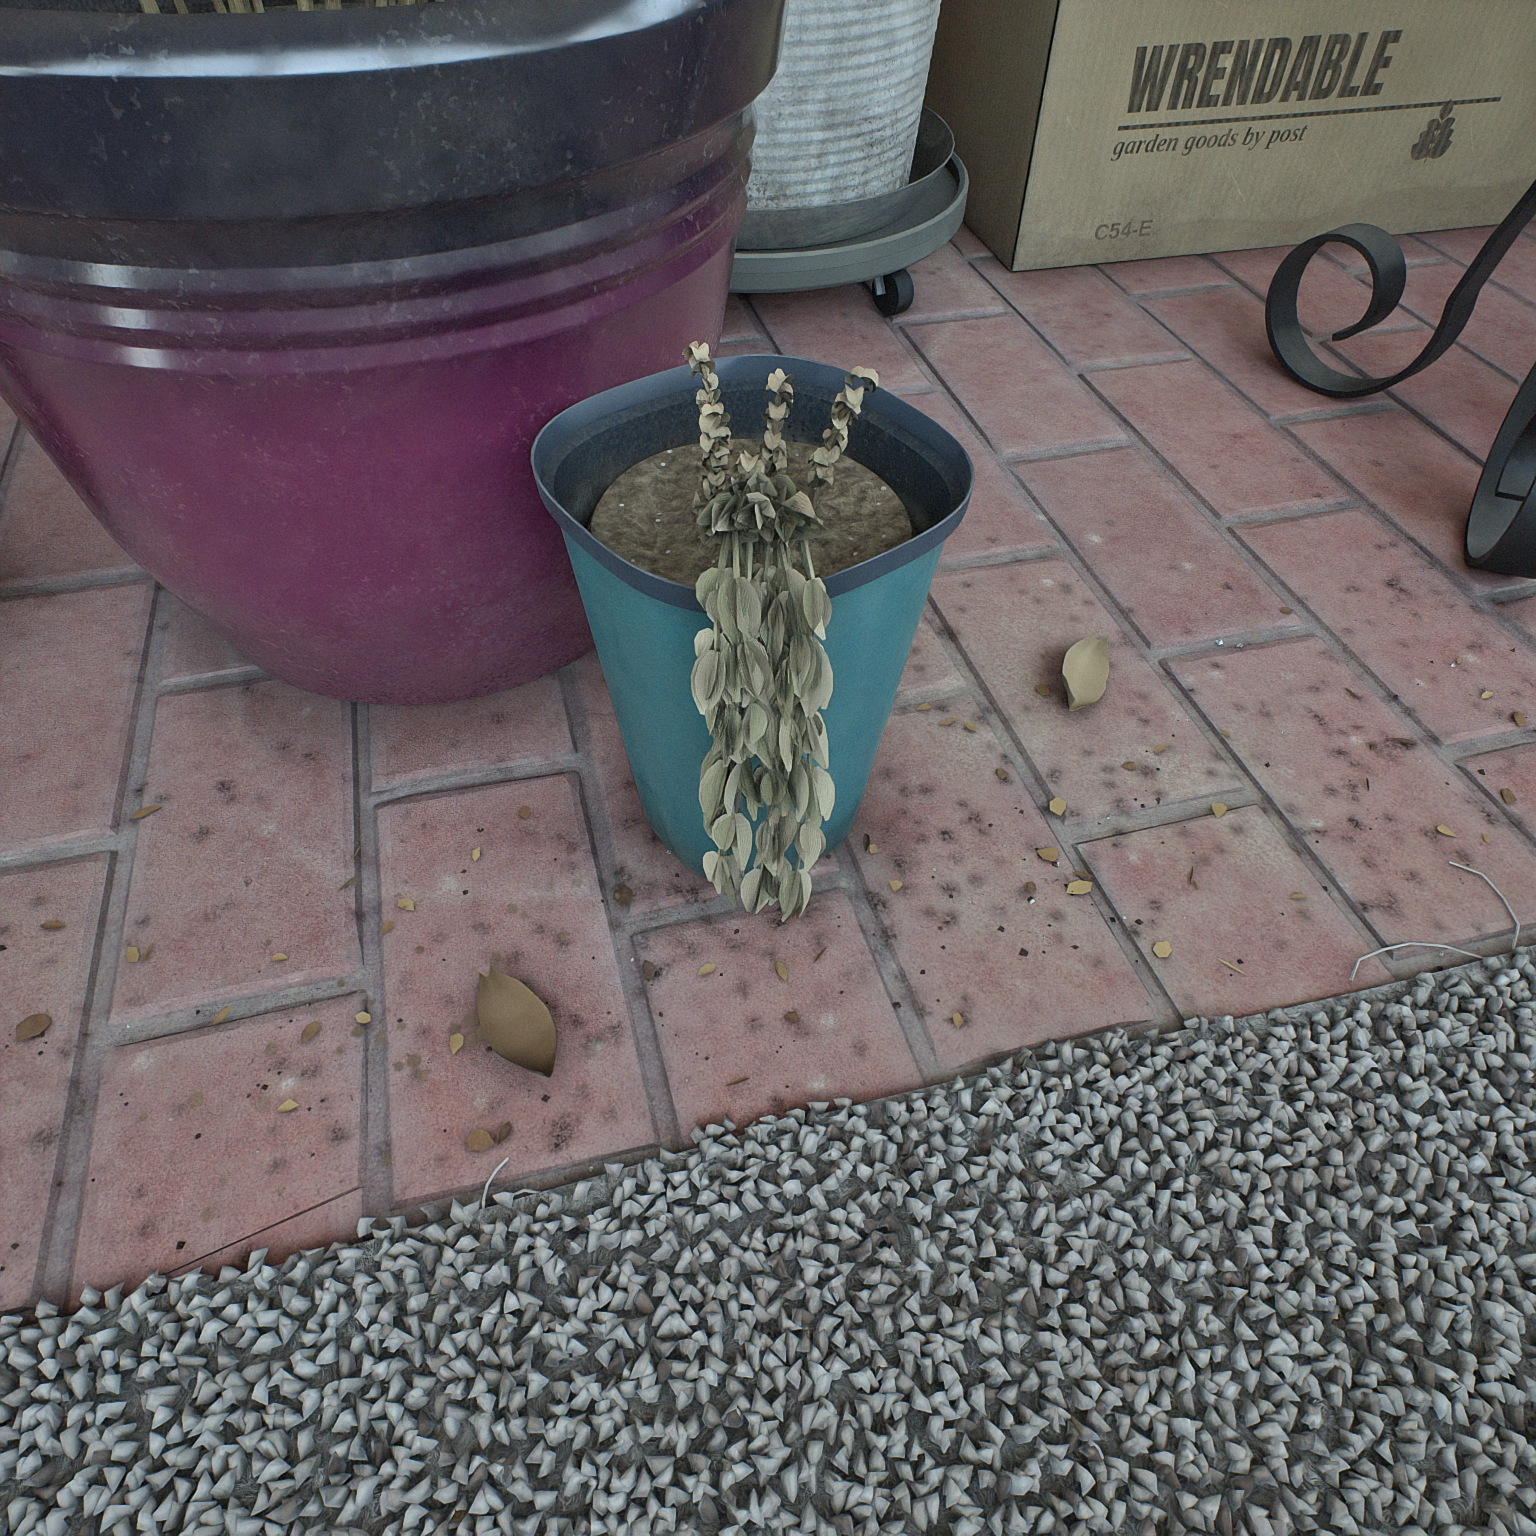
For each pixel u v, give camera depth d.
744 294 0.948
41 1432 0.347
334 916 0.493
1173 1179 0.411
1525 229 1.073
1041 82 0.884
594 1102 0.435
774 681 0.340
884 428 0.445
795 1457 0.350
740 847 0.405
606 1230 0.394
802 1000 0.469
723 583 0.324
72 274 0.368
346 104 0.326
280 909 0.495
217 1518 0.333
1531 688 0.615
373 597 0.490
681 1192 0.401
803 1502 0.342
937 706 0.597
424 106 0.334
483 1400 0.354
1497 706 0.605
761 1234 0.394
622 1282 0.381
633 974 0.478
